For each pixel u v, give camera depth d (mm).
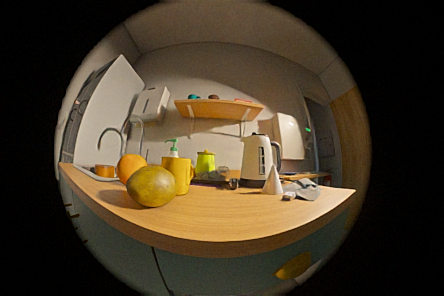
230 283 66
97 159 370
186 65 812
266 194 234
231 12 413
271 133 690
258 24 514
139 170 119
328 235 70
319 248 66
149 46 819
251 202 184
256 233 80
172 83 766
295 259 67
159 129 691
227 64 814
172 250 69
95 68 329
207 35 803
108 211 73
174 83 765
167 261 74
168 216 110
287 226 79
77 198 78
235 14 435
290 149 574
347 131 536
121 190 153
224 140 678
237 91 747
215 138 680
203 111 614
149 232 72
